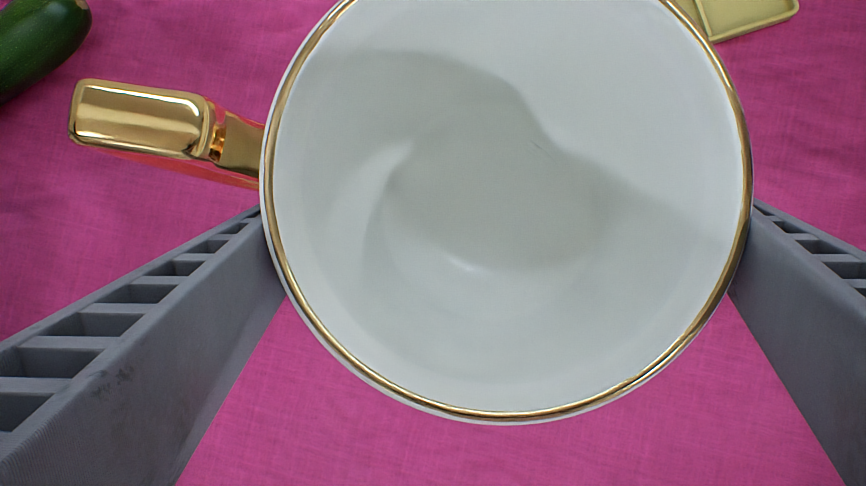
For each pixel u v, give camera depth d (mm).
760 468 487
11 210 556
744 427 490
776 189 500
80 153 554
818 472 483
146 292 106
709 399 494
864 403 87
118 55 557
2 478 64
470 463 507
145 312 96
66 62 561
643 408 498
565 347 156
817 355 100
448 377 137
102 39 560
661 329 131
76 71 560
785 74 505
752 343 494
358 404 518
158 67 553
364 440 515
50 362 87
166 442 95
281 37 545
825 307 98
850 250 109
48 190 555
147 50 555
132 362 86
